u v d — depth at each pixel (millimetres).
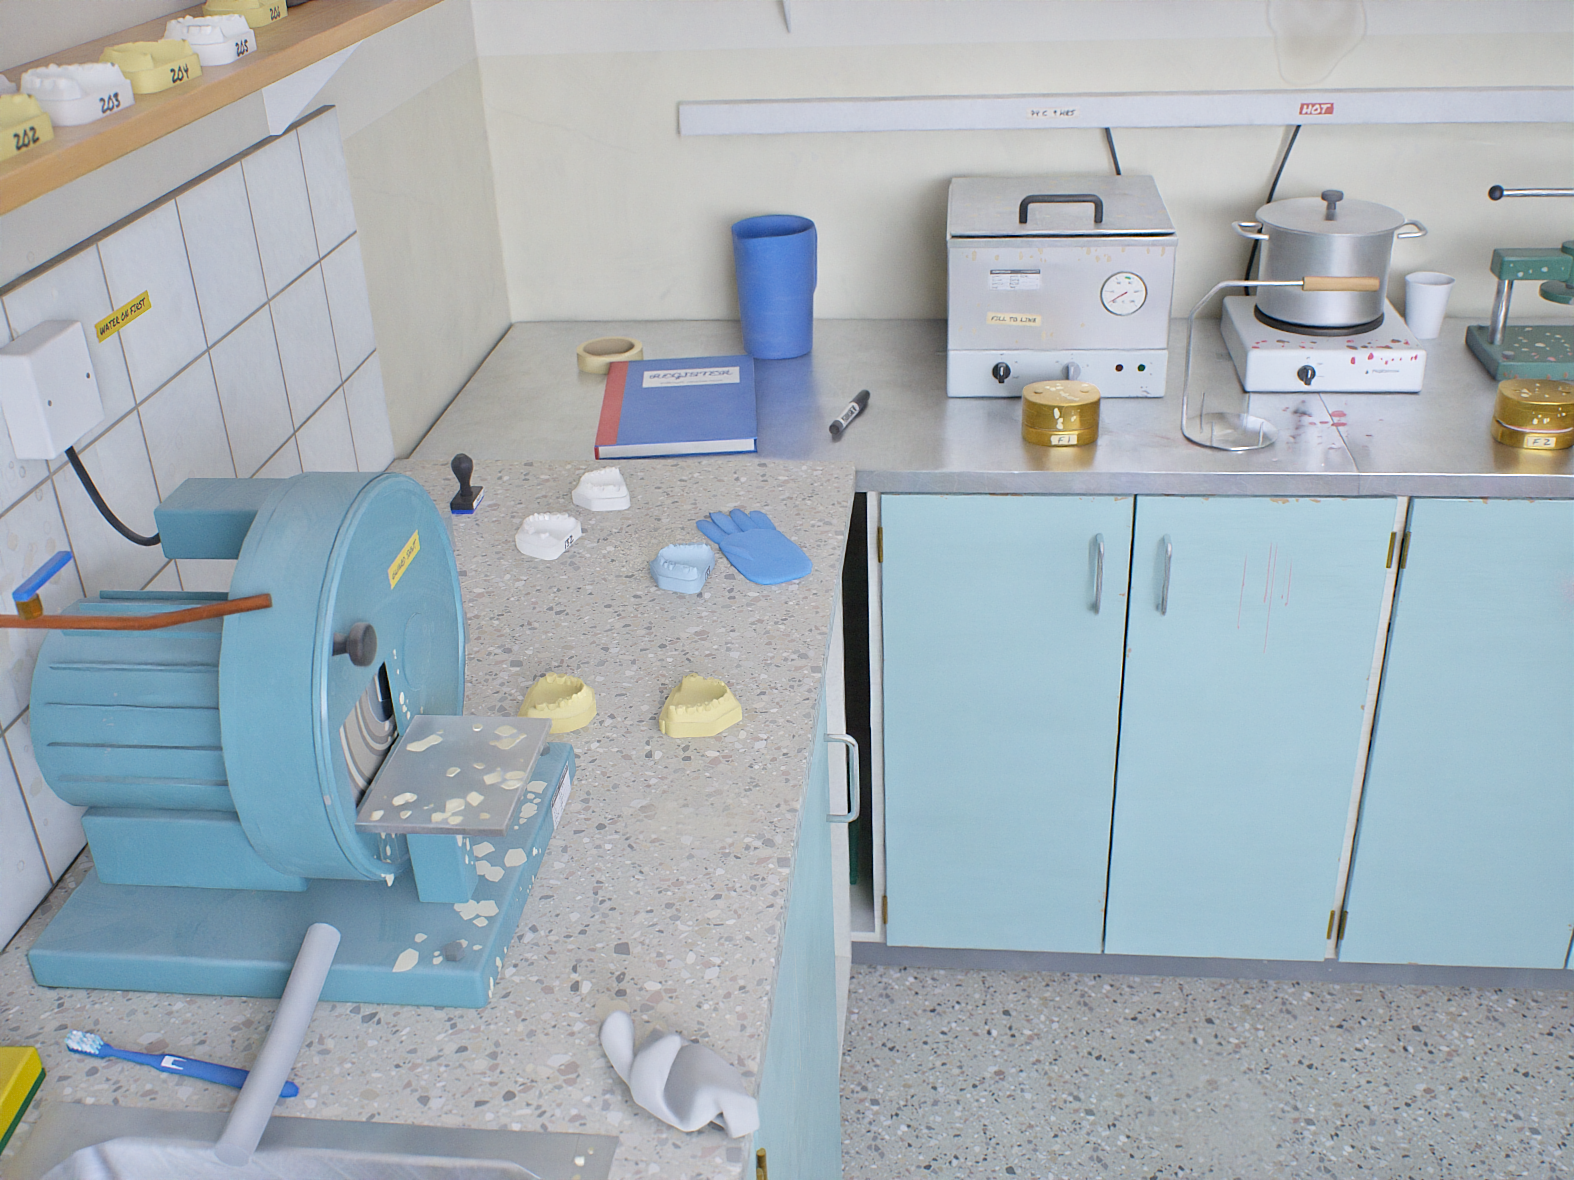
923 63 2328
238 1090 1063
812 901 1478
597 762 1396
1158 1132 2140
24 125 923
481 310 2433
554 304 2570
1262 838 2188
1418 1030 2285
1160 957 2393
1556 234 2345
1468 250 2371
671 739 1423
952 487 1982
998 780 2188
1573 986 2338
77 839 1302
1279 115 2275
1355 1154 2090
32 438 1197
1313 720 2089
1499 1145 2091
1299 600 2007
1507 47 2229
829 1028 1701
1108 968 2414
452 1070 1072
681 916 1205
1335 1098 2178
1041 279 2096
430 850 1152
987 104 2312
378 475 1135
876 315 2521
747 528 1792
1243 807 2166
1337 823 2163
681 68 2369
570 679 1472
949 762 2183
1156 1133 2139
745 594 1663
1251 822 2177
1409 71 2259
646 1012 1114
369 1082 1065
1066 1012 2352
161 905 1187
